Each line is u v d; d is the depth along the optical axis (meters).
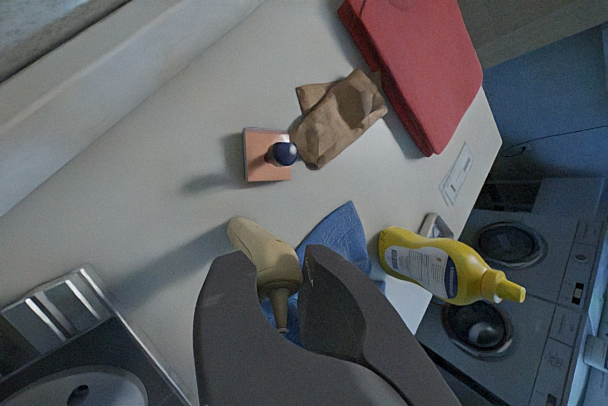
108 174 0.203
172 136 0.227
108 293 0.202
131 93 0.184
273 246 0.148
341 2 0.323
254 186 0.273
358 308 0.086
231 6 0.207
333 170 0.334
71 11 0.128
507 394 1.234
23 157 0.141
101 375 0.166
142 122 0.213
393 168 0.403
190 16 0.168
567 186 1.853
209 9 0.181
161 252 0.228
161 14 0.145
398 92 0.358
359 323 0.085
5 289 0.175
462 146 0.523
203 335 0.068
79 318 0.169
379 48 0.321
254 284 0.093
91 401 0.157
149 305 0.225
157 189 0.223
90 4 0.133
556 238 1.534
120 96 0.175
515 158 2.091
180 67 0.220
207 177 0.246
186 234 0.238
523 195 2.364
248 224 0.215
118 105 0.183
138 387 0.180
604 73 1.333
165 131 0.223
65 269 0.192
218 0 0.182
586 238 1.427
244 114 0.262
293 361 0.064
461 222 0.541
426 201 0.461
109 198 0.204
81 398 0.159
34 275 0.183
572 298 1.300
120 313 0.203
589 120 1.547
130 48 0.142
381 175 0.388
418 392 0.060
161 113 0.221
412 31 0.363
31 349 0.185
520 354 1.298
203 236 0.247
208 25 0.200
